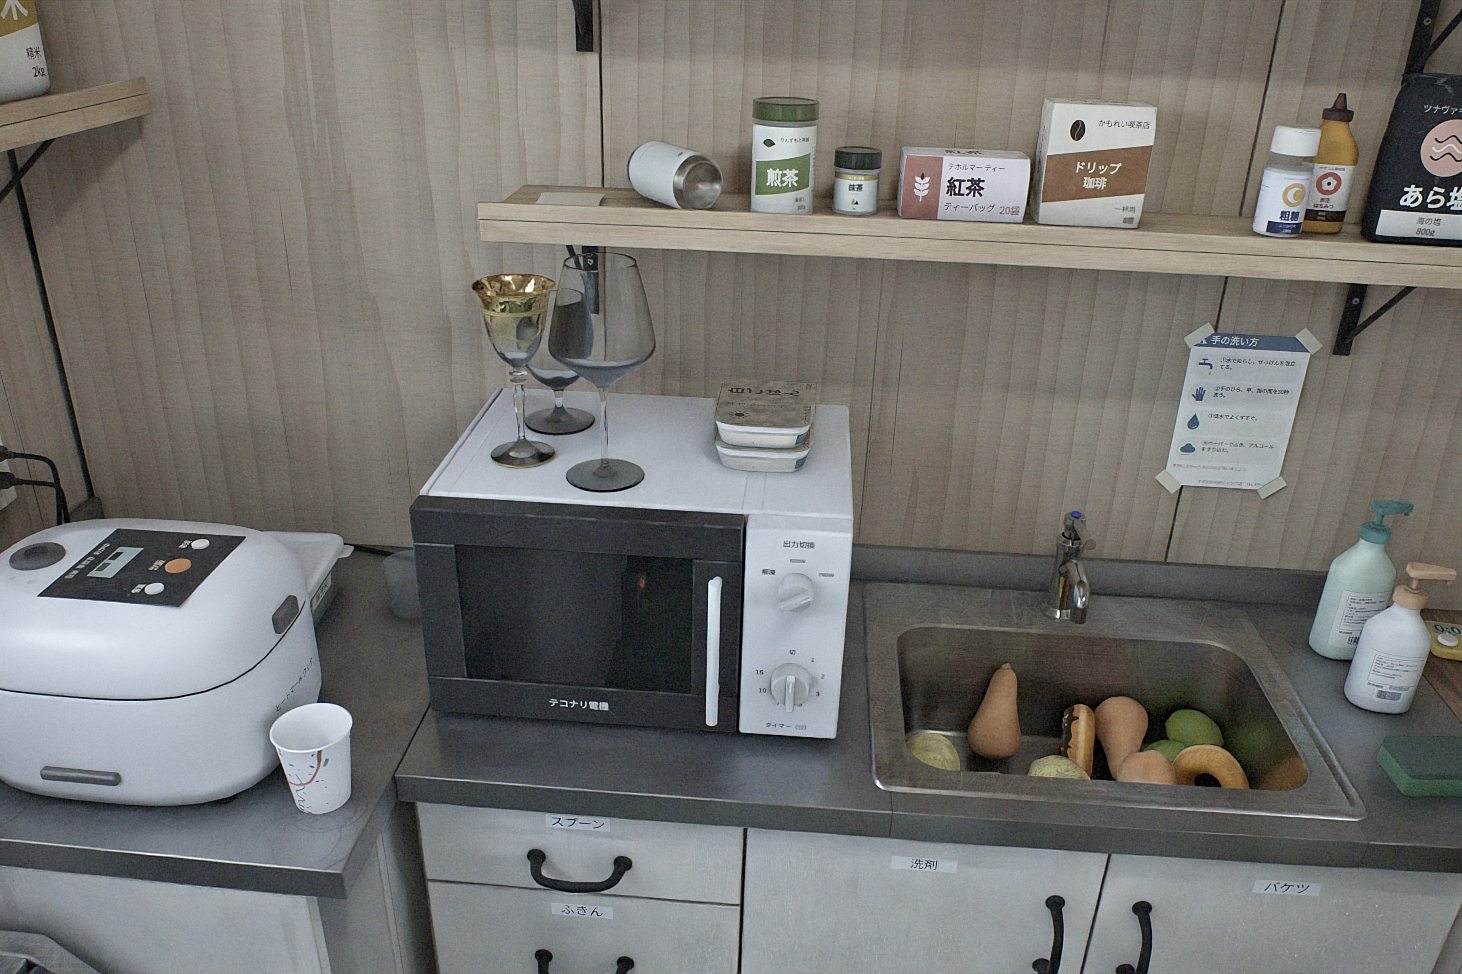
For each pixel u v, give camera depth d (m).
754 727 1.216
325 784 1.094
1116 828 1.124
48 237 1.451
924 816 1.136
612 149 1.349
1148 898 1.187
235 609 1.068
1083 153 1.204
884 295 1.400
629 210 1.173
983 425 1.464
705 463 1.242
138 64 1.346
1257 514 1.488
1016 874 1.186
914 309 1.405
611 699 1.215
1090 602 1.511
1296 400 1.410
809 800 1.150
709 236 1.179
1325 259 1.138
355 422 1.533
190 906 1.079
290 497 1.593
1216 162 1.300
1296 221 1.195
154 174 1.404
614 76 1.312
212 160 1.391
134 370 1.525
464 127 1.350
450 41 1.308
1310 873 1.156
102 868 1.067
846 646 1.406
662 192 1.226
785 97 1.240
